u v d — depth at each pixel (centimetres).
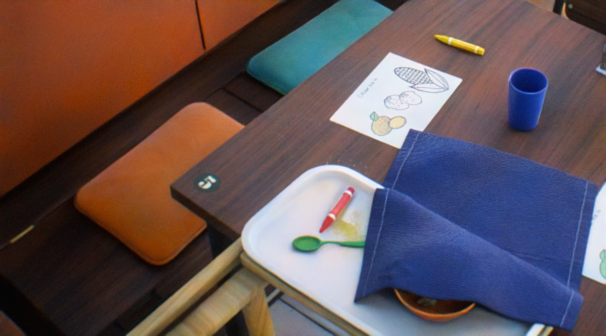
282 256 135.3
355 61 178.4
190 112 201.5
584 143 164.0
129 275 170.1
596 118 169.2
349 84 173.1
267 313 144.4
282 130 162.4
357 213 143.1
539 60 181.6
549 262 141.9
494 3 195.4
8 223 176.5
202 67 220.3
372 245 136.7
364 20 230.7
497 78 176.7
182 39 205.2
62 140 182.8
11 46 165.8
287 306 220.8
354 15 232.0
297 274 132.8
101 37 184.5
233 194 149.8
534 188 154.4
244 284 133.9
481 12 192.7
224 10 213.9
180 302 127.3
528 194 153.3
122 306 164.0
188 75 217.7
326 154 158.5
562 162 160.0
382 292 131.3
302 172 154.8
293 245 136.2
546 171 157.6
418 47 182.7
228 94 213.5
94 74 185.5
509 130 165.7
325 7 241.7
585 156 161.4
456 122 166.7
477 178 155.6
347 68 176.6
